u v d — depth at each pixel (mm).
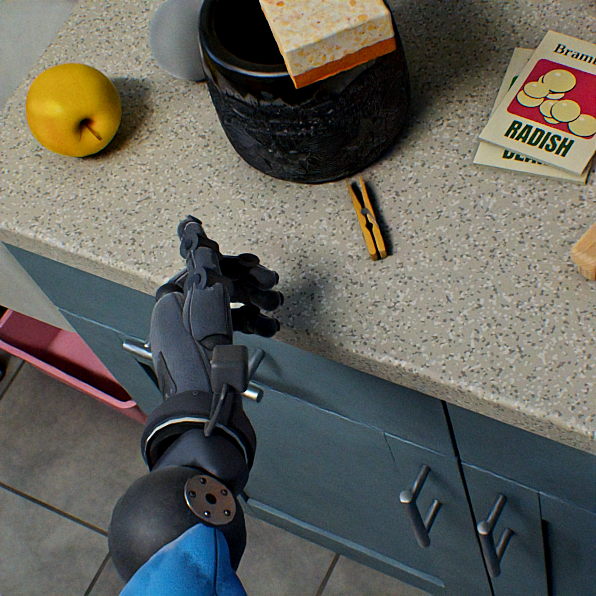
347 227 834
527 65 865
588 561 1063
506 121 842
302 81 742
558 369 742
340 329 792
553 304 767
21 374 1932
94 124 886
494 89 870
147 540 557
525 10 903
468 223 814
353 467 1160
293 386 990
